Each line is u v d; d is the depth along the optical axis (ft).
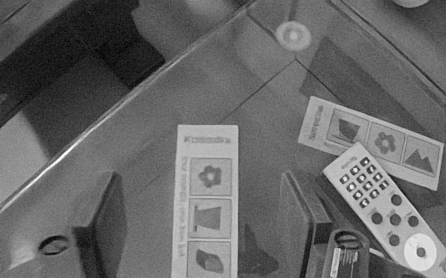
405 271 0.299
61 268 0.276
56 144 2.991
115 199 0.408
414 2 1.687
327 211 0.401
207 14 3.346
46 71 2.192
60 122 3.049
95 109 3.079
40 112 3.082
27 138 3.012
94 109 3.079
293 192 0.399
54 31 1.958
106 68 3.195
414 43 1.786
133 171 1.066
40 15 1.873
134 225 1.022
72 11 1.940
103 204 0.367
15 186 2.886
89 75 3.178
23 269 0.294
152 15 3.356
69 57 2.261
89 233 0.325
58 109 3.086
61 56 2.195
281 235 0.459
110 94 3.118
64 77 3.179
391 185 0.937
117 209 0.416
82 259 0.314
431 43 1.787
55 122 3.050
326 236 0.342
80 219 0.332
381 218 0.906
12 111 2.215
